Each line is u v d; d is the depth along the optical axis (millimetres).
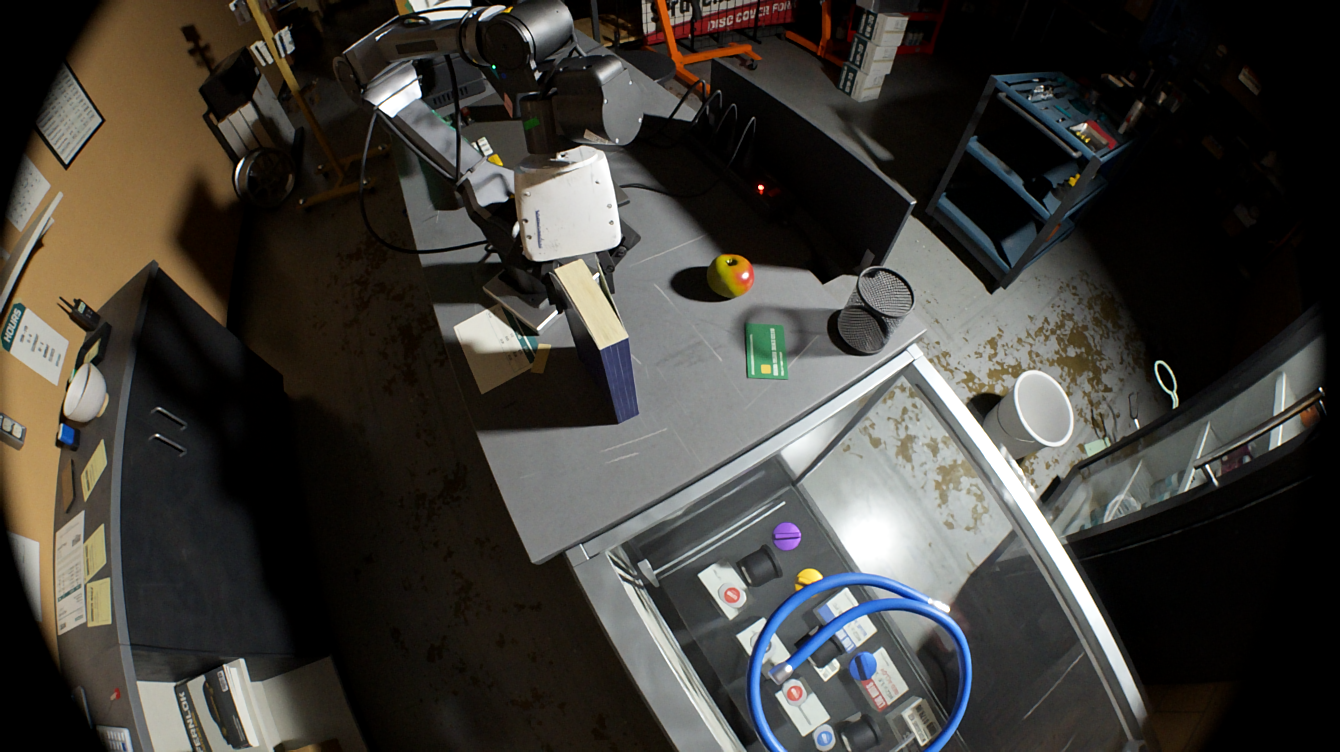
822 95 2686
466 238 729
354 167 2467
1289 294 1119
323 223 2205
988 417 1489
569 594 1306
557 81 317
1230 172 2515
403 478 1486
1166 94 1289
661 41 2840
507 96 671
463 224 747
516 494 521
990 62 3406
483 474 1496
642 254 696
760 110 702
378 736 1035
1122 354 1667
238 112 1954
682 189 771
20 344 466
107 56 803
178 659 551
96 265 858
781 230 719
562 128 346
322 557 1329
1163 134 2746
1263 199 1536
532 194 400
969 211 1876
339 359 1738
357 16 4763
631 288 664
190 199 1597
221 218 1914
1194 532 493
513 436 557
